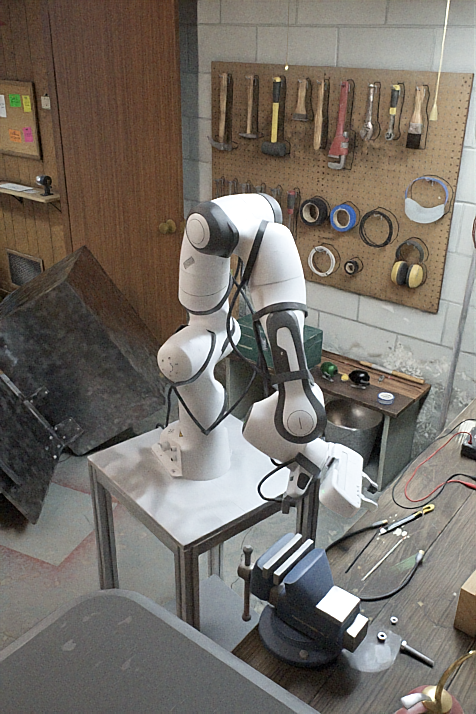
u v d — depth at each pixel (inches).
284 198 120.22
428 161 101.64
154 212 133.37
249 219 51.50
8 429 104.97
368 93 103.89
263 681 15.72
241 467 66.60
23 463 103.82
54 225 166.99
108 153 135.54
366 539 53.27
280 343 49.31
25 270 181.80
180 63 125.76
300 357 49.24
